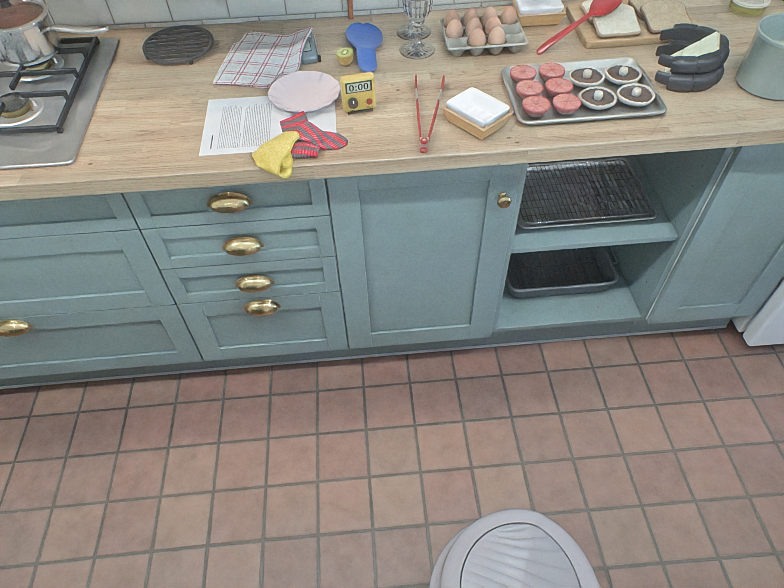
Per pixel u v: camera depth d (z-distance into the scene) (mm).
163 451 1851
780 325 1901
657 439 1837
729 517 1689
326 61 1529
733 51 1505
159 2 1605
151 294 1611
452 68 1494
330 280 1627
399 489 1758
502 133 1325
